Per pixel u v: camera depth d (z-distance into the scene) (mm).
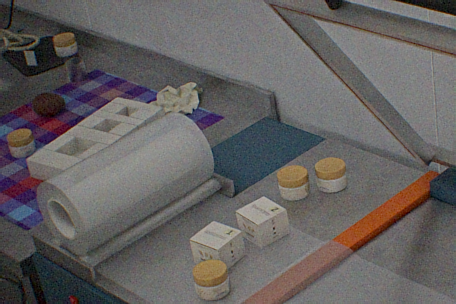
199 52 2628
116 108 2497
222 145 2320
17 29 3118
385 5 2116
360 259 1900
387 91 2226
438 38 1422
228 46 2535
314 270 1868
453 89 2092
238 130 2447
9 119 2630
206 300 1852
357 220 2002
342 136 2395
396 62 2168
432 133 2190
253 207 1984
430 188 2035
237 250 1929
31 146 2457
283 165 2221
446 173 2045
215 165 2253
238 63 2538
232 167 2238
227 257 1911
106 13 2841
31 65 2881
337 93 2340
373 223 1967
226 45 2539
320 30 1705
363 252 1916
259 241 1957
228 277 1856
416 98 2176
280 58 2421
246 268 1916
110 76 2766
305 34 1684
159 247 2003
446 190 2007
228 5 2464
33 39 3039
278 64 2436
